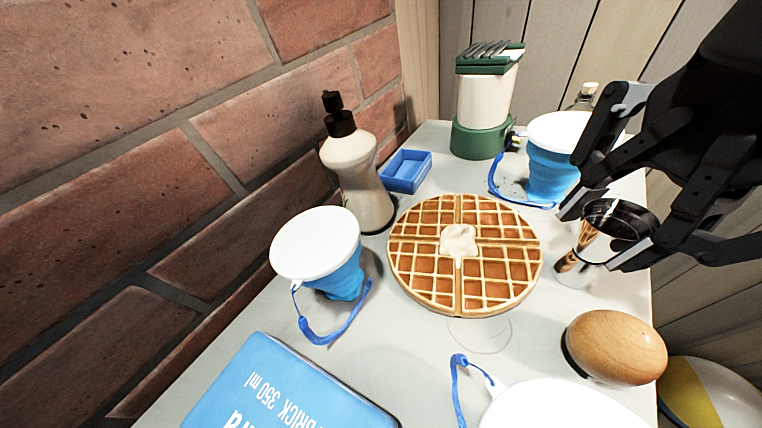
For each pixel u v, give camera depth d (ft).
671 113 0.414
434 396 0.625
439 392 0.629
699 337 2.246
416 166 1.292
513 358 0.648
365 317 0.808
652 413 0.529
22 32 0.423
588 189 0.593
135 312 0.687
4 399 0.535
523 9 1.326
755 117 0.348
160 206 0.659
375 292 0.865
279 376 0.629
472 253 0.826
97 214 0.565
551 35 1.341
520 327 0.696
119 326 0.666
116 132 0.551
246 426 0.567
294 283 0.599
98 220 0.569
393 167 1.307
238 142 0.773
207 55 0.644
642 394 0.553
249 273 0.972
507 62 0.939
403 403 0.627
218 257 0.834
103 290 0.617
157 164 0.627
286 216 1.025
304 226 0.732
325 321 0.826
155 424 0.708
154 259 0.692
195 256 0.771
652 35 1.156
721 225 1.542
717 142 0.369
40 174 0.486
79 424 0.658
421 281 0.816
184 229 0.726
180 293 0.778
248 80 0.753
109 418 0.720
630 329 0.468
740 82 0.357
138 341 0.715
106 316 0.637
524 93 1.608
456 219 0.982
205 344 0.895
